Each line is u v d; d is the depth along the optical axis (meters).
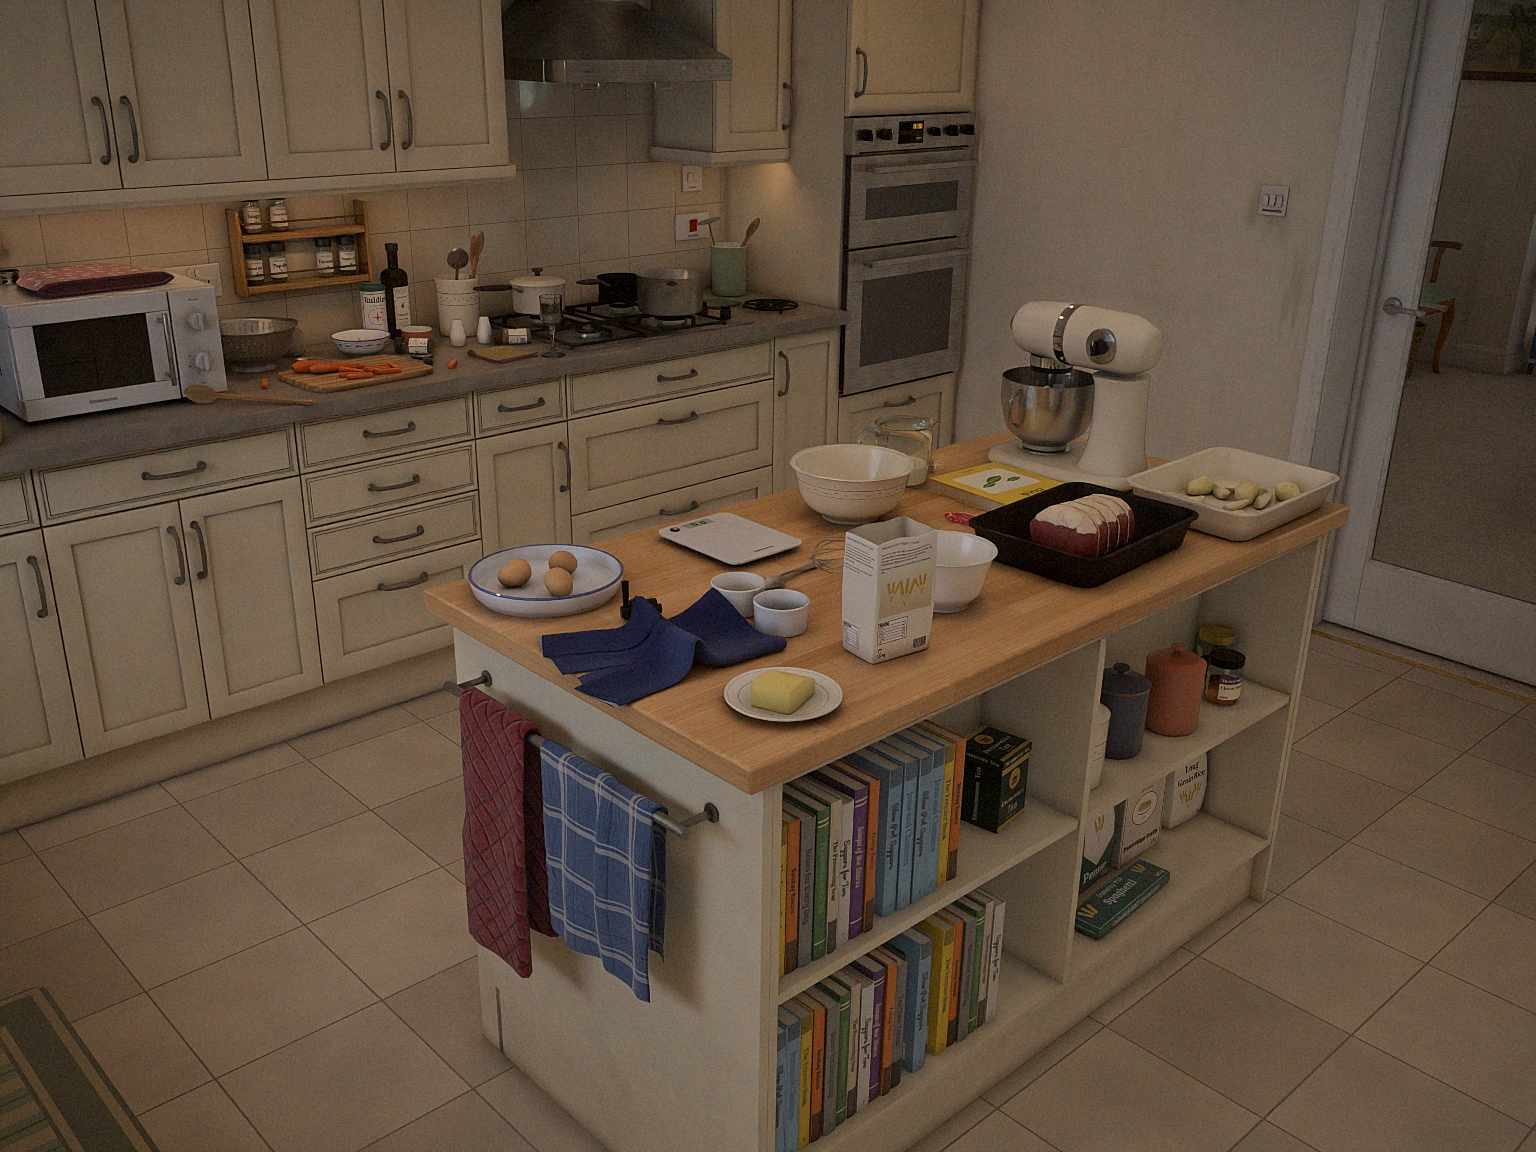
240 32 3.330
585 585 2.303
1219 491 2.785
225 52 3.327
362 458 3.573
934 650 2.105
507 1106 2.477
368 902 3.042
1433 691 4.097
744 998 1.966
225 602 3.438
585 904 2.086
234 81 3.352
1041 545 2.358
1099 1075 2.573
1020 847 2.338
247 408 3.343
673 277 4.367
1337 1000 2.782
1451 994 2.805
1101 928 2.667
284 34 3.408
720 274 4.771
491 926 2.287
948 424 5.162
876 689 1.979
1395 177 4.037
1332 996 2.794
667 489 4.310
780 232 4.734
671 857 2.017
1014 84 4.667
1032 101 4.632
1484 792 3.555
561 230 4.465
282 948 2.888
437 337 4.119
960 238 4.884
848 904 2.067
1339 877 3.188
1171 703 2.684
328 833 3.297
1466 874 3.207
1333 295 4.039
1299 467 2.797
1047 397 2.857
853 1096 2.221
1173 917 2.870
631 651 2.071
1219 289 4.304
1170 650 2.724
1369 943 2.958
